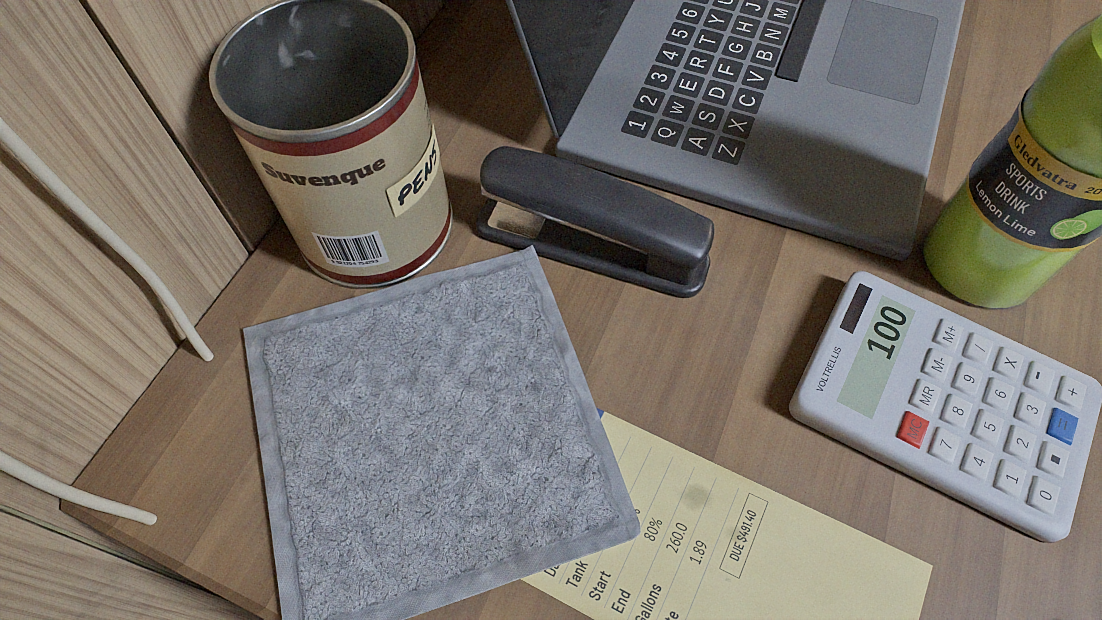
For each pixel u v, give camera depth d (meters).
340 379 0.427
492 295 0.452
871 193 0.472
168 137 0.386
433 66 0.557
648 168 0.486
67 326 0.369
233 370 0.436
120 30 0.338
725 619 0.363
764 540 0.381
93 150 0.347
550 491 0.392
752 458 0.403
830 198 0.471
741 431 0.411
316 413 0.417
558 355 0.430
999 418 0.394
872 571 0.372
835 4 0.561
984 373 0.408
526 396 0.419
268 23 0.394
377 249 0.429
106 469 0.408
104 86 0.341
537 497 0.390
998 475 0.380
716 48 0.540
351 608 0.366
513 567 0.373
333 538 0.383
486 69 0.554
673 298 0.454
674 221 0.424
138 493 0.401
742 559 0.377
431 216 0.442
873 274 0.459
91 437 0.411
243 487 0.402
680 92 0.519
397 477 0.398
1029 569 0.372
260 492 0.400
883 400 0.399
